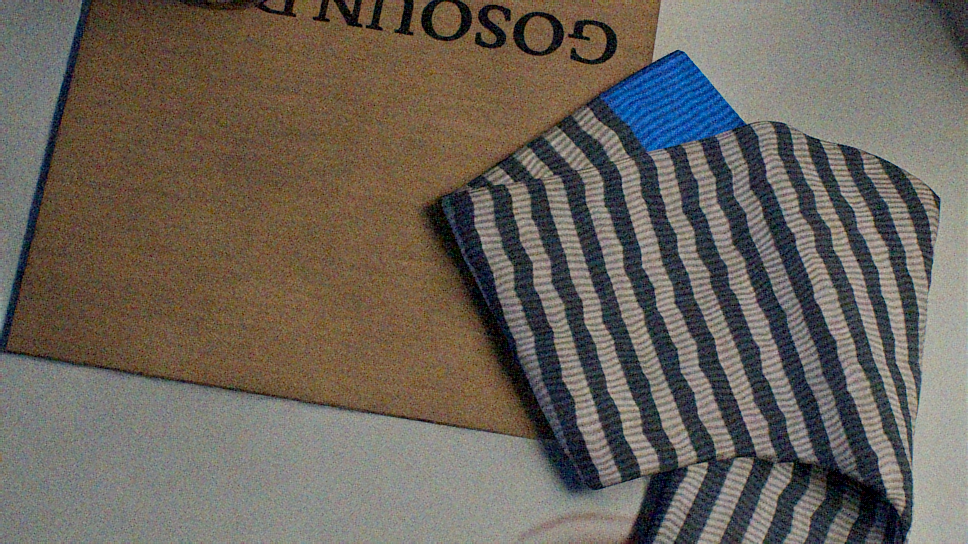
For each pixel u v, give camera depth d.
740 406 0.595
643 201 0.618
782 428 0.593
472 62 0.638
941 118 0.641
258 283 0.613
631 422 0.590
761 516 0.590
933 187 0.634
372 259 0.617
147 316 0.609
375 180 0.625
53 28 0.641
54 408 0.603
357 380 0.605
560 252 0.609
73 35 0.640
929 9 0.653
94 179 0.622
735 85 0.642
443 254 0.618
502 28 0.642
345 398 0.603
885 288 0.605
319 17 0.641
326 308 0.612
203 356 0.606
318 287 0.614
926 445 0.609
